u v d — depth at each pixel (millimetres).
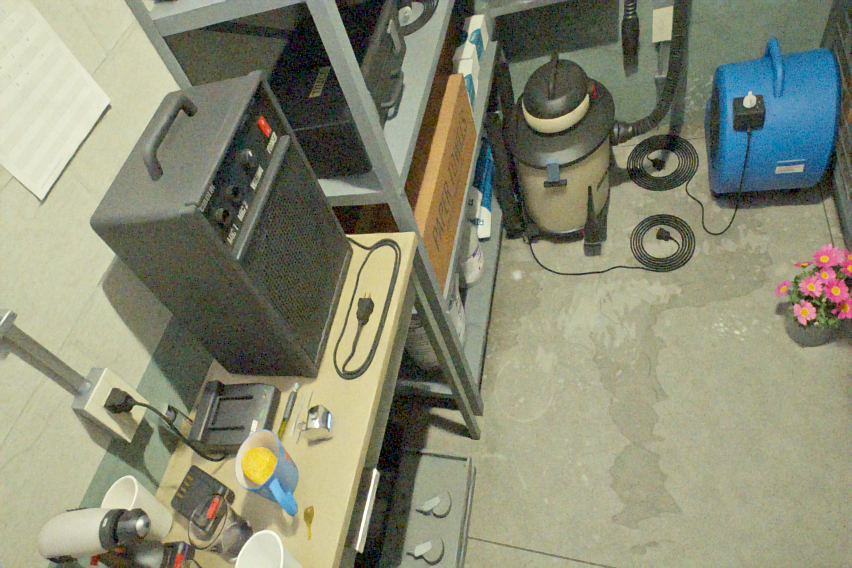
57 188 941
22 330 888
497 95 2509
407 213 1302
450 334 1625
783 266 1883
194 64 1234
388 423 1930
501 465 1846
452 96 1720
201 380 1248
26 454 895
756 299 1854
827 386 1644
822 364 1680
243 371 1184
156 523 1028
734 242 1993
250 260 941
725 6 2004
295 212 1099
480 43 2134
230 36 1344
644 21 2114
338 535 942
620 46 2206
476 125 1965
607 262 2131
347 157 1290
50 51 933
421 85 1435
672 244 2076
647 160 2333
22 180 886
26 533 899
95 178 1007
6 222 868
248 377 1209
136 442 1087
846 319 1726
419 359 1944
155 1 1135
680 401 1762
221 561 993
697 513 1581
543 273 2206
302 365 1101
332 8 980
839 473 1523
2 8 873
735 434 1657
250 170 973
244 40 1392
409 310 1312
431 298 1514
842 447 1553
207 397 1127
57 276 940
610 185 2330
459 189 1744
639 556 1573
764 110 1721
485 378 2041
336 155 1294
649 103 2349
